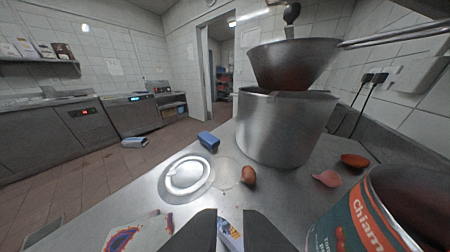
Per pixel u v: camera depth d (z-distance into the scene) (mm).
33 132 1016
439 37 204
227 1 1271
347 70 636
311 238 131
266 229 54
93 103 1357
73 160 1337
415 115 229
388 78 319
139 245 129
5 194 885
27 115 966
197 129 2235
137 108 1721
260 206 186
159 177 239
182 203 189
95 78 1622
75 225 151
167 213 164
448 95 181
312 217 168
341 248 85
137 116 1749
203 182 230
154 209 179
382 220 62
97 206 178
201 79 2164
